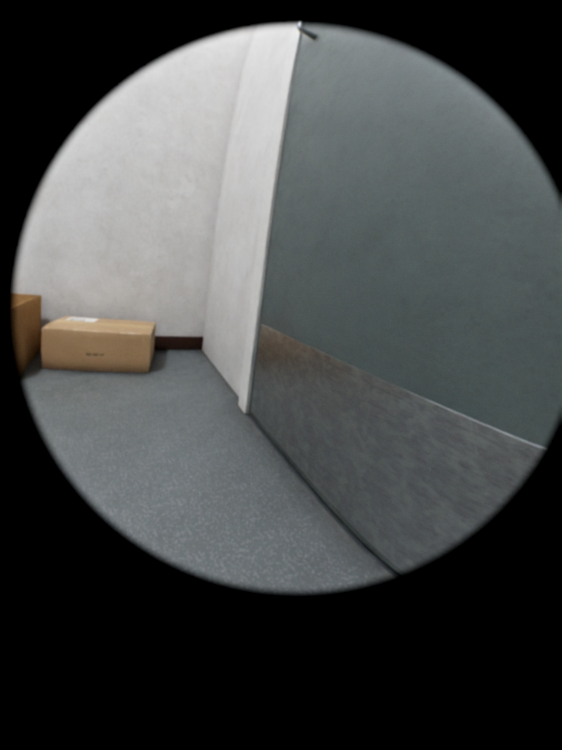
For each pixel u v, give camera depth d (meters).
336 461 0.353
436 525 0.220
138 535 0.255
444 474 0.225
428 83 0.260
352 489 0.322
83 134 0.752
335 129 0.409
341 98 0.399
